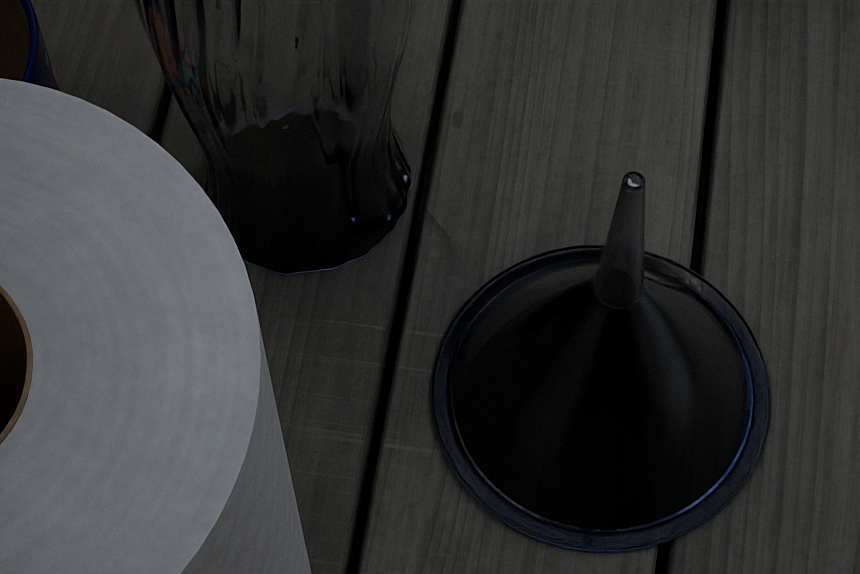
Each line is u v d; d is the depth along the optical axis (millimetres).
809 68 636
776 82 634
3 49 578
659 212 611
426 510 566
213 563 329
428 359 589
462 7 650
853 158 620
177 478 323
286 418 580
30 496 322
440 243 607
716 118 629
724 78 635
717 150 622
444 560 559
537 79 635
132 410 329
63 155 353
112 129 355
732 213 611
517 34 643
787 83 634
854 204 612
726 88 633
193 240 344
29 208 348
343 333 593
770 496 567
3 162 352
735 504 566
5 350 371
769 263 603
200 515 320
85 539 319
